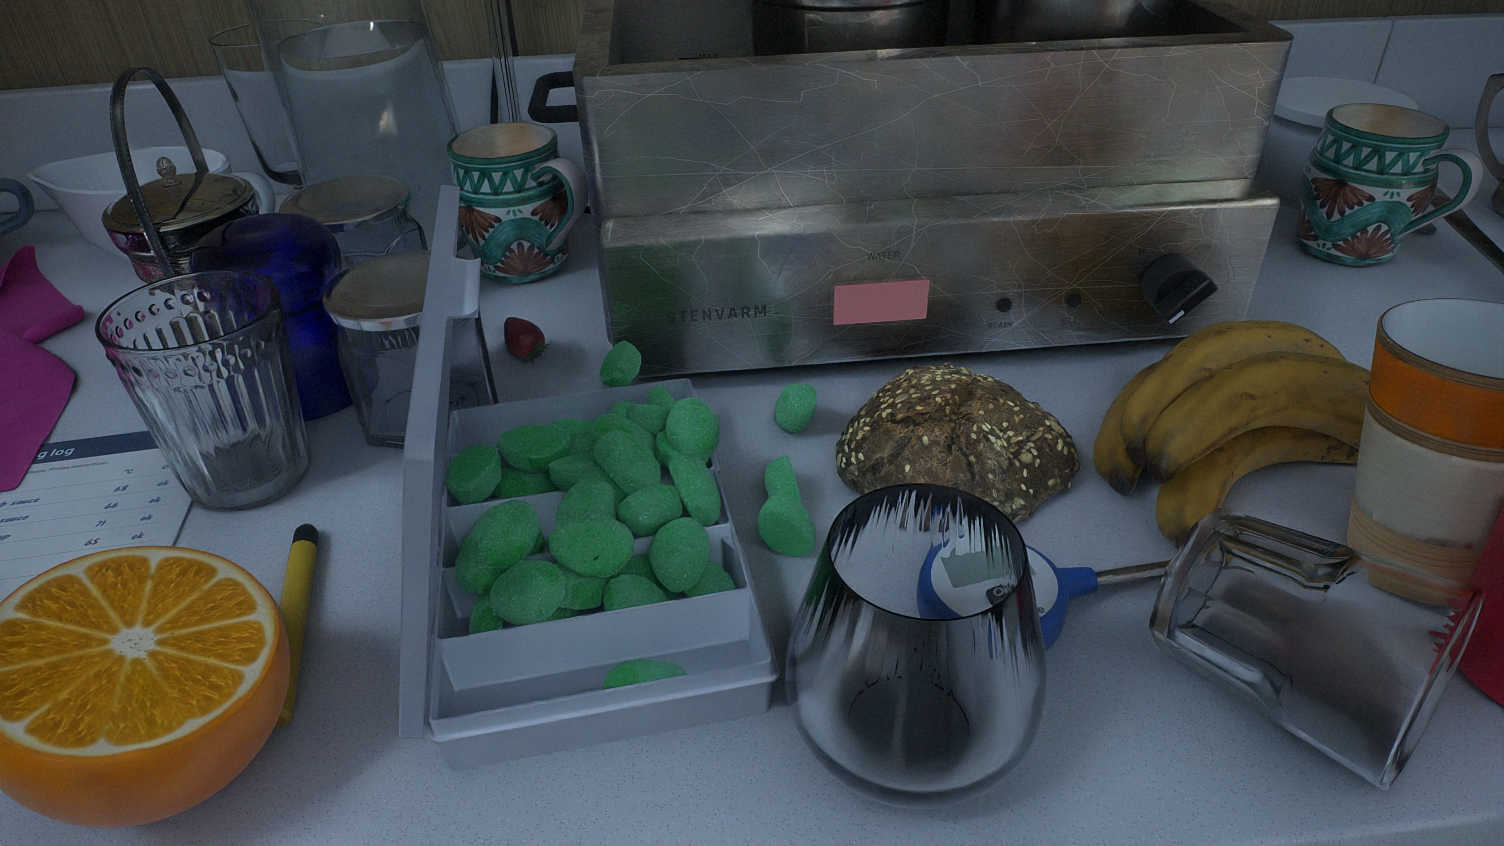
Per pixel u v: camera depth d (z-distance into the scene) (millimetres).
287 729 375
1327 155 637
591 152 500
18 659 307
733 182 513
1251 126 520
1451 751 349
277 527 473
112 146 791
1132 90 503
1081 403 537
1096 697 375
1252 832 327
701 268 508
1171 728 363
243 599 349
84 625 323
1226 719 365
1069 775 348
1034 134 513
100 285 698
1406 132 650
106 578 340
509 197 630
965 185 526
